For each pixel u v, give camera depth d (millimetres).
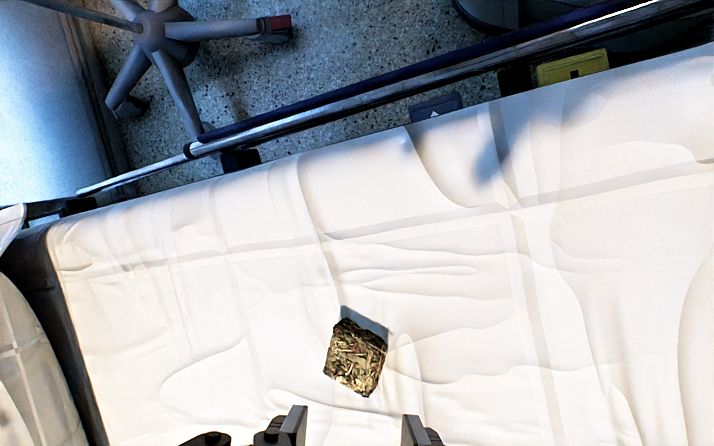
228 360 401
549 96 269
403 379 334
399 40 935
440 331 316
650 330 264
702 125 235
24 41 1098
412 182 302
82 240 447
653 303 260
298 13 1013
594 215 264
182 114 1034
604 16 357
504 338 298
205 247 386
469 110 298
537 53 386
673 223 249
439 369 321
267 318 375
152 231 405
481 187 285
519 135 270
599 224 264
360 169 315
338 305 345
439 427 330
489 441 316
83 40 1243
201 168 1203
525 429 304
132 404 466
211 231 379
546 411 296
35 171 1063
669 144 242
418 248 311
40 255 478
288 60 1044
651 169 248
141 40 973
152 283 421
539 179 271
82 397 499
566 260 274
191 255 394
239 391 403
